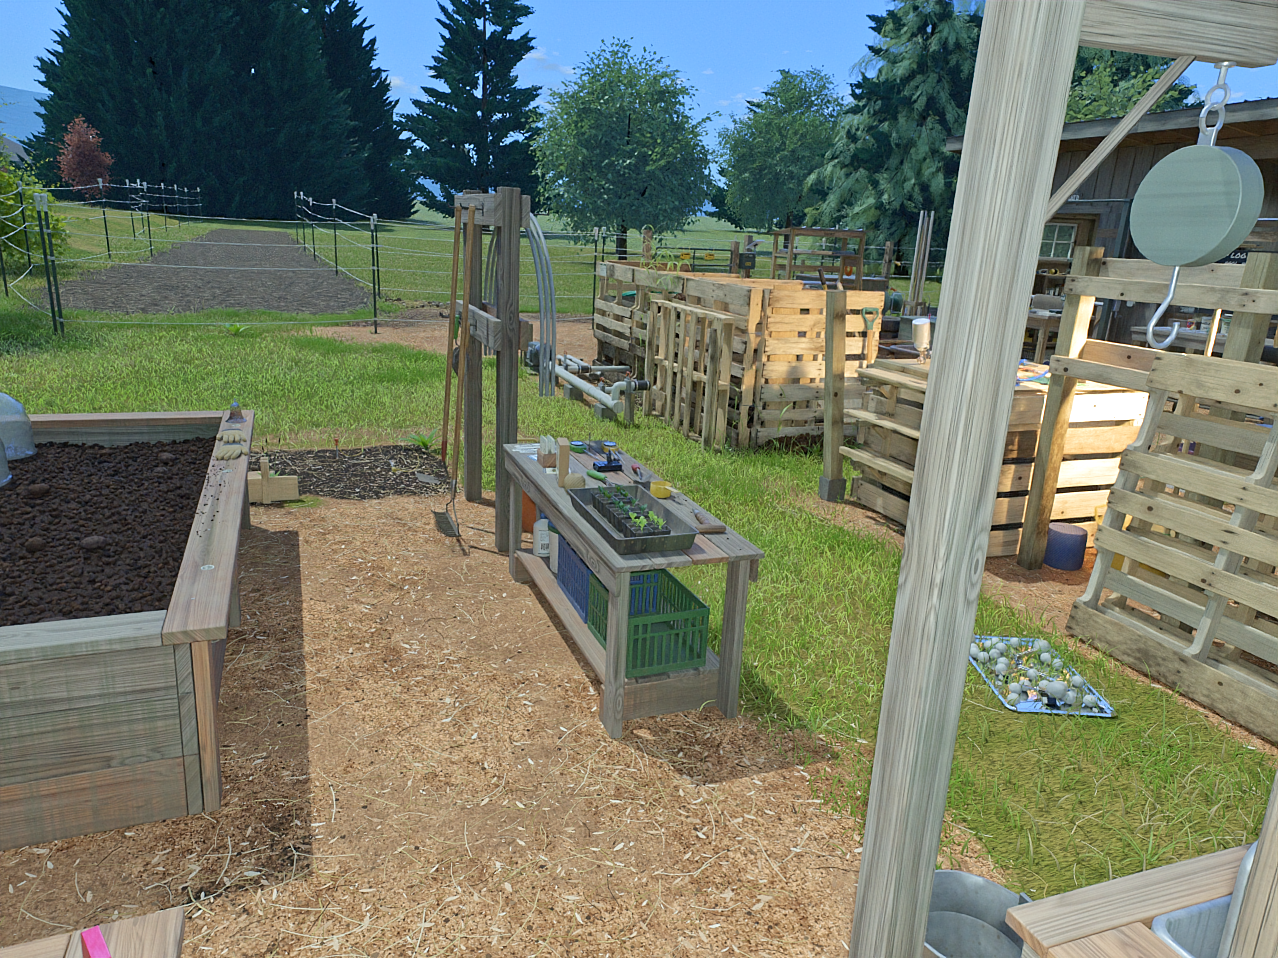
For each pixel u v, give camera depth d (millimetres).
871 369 5114
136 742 2308
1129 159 11272
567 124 34800
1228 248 1329
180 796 2389
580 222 35889
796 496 5582
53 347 9500
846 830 2454
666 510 3024
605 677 2874
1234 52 1290
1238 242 1323
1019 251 1219
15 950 1258
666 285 7840
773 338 6523
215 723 2402
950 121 34181
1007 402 1286
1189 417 3524
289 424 6577
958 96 36217
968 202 1235
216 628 2212
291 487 5000
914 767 1423
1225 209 1300
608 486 3235
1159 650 3429
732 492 5512
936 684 1391
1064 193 1266
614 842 2380
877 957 1534
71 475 3734
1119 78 30904
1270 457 3186
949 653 1383
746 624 3699
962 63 34663
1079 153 11970
